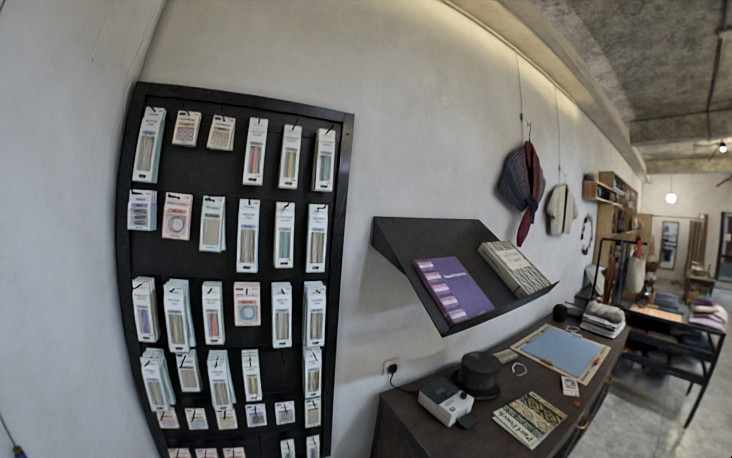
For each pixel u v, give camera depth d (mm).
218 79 687
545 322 1500
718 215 3114
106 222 489
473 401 820
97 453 237
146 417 515
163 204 600
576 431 693
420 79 1039
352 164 899
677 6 704
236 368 677
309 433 780
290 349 761
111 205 514
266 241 740
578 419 620
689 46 909
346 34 881
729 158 2206
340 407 877
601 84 1905
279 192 759
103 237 472
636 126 2397
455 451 569
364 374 928
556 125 1697
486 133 1240
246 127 706
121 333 507
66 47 251
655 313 1302
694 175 3791
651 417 944
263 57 749
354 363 907
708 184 3414
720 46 725
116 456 292
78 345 309
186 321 558
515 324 1458
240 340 690
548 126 1618
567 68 1467
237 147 699
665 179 4602
